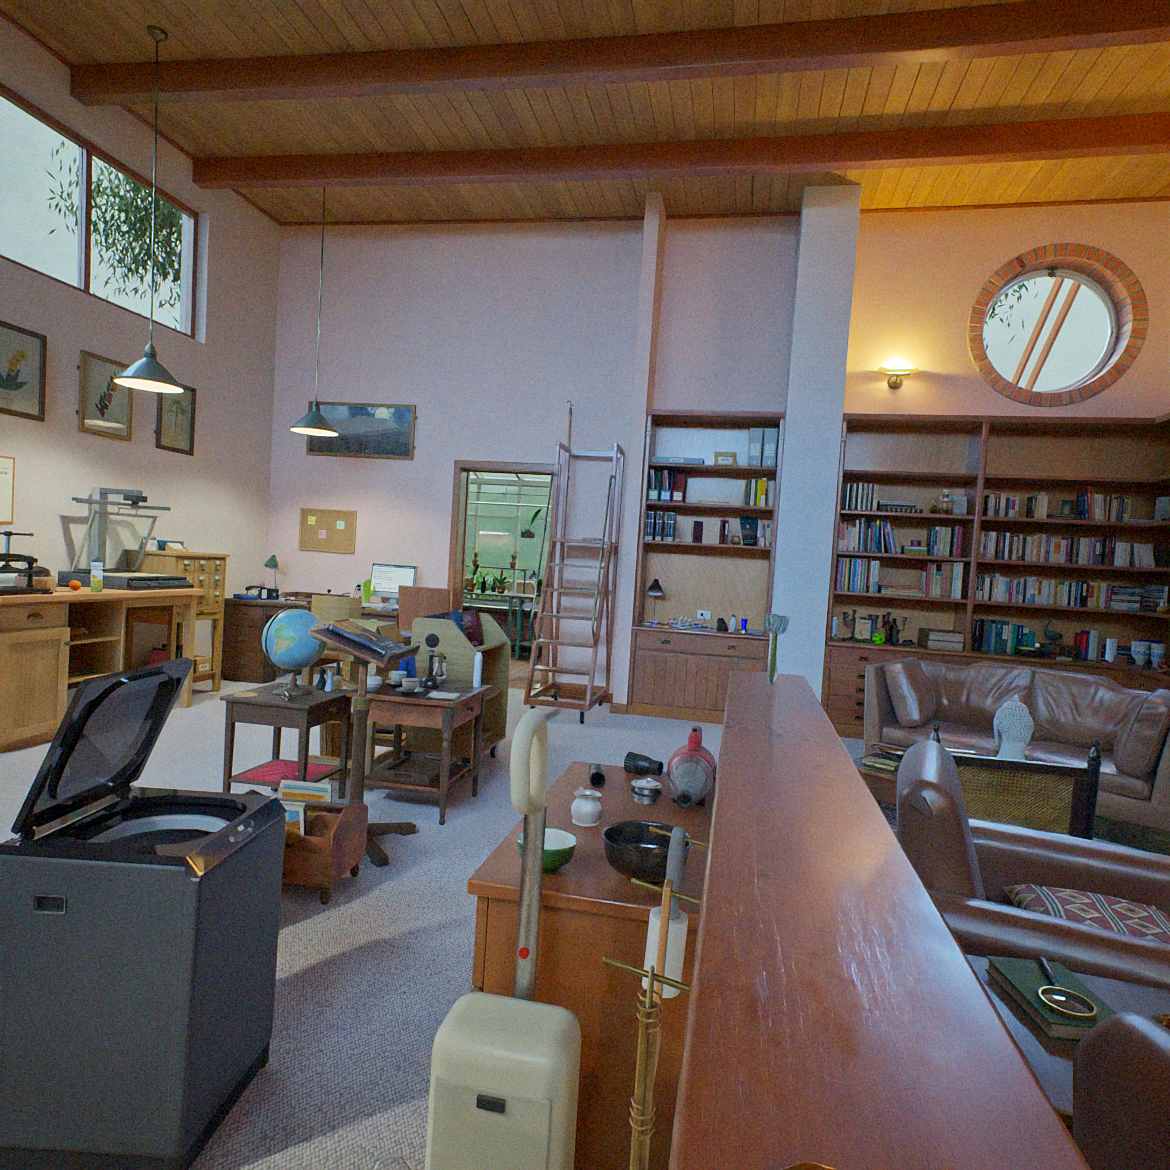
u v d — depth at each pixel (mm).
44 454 5324
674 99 5220
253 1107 1831
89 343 5616
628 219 6997
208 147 6310
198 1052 1621
